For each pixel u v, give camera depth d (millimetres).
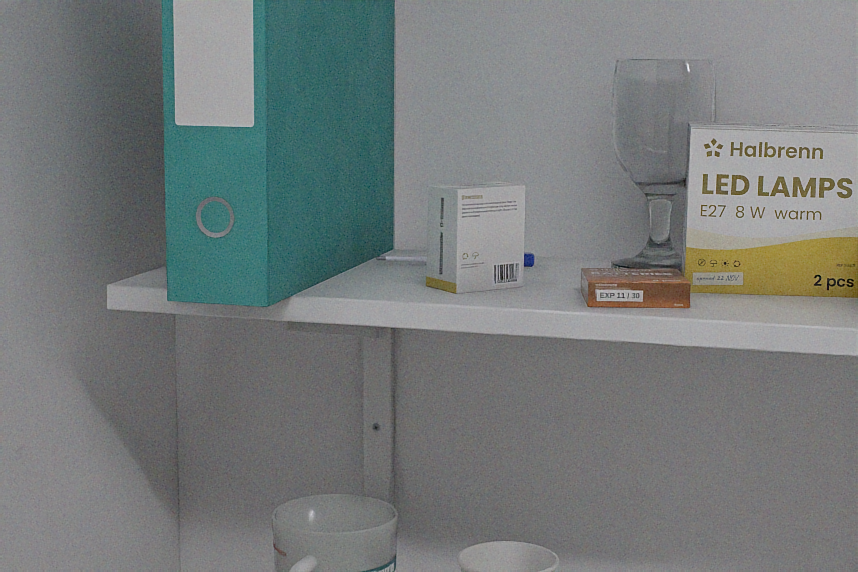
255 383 1378
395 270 1186
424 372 1331
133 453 1324
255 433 1386
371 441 1340
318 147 1103
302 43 1059
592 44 1245
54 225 1171
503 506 1331
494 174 1285
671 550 1296
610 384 1287
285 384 1370
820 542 1259
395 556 1236
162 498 1386
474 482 1335
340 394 1356
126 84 1274
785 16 1200
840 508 1250
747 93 1217
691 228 1087
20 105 1113
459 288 1081
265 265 1019
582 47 1248
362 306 1057
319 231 1115
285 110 1035
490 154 1284
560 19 1249
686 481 1282
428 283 1109
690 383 1268
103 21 1228
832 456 1245
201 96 1012
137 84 1293
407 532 1360
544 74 1260
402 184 1309
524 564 1217
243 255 1022
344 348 1348
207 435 1399
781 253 1082
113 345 1277
